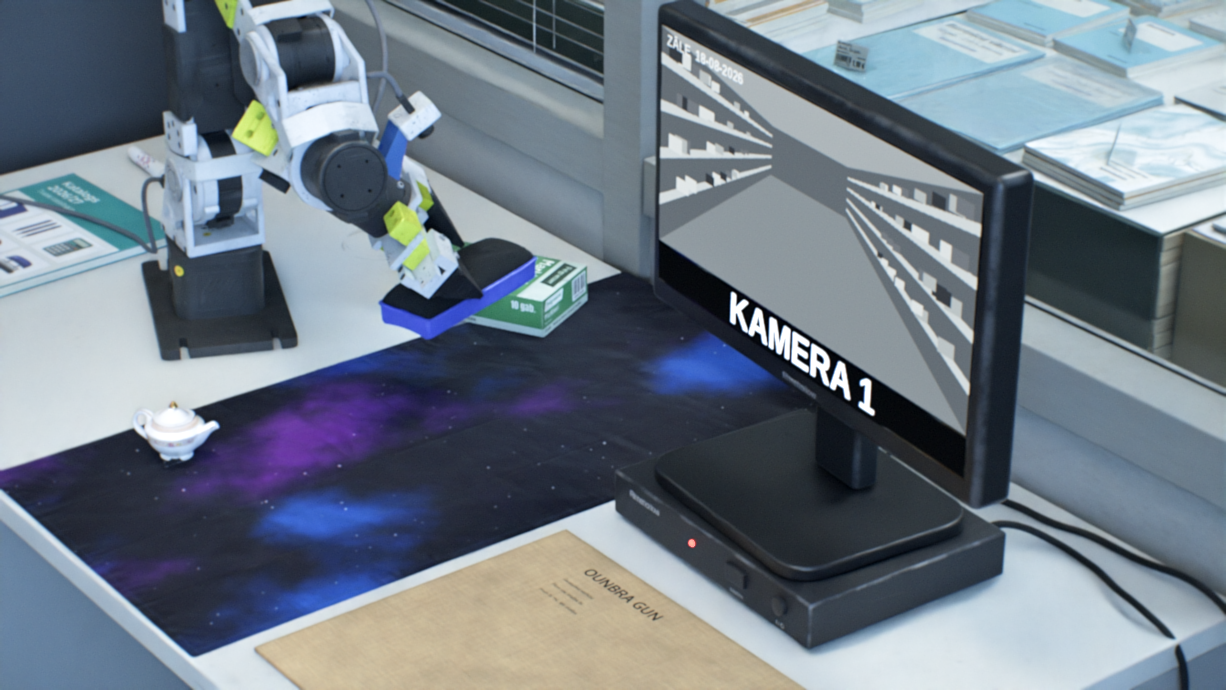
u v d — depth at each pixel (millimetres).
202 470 2289
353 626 2059
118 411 2388
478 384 2439
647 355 2495
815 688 1993
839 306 2031
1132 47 4110
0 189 2846
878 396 2013
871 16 4268
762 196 2089
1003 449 1934
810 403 2409
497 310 2534
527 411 2391
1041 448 2284
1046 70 4032
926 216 1909
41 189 2816
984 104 3901
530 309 2517
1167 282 3557
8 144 3034
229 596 2104
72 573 2163
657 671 2005
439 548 2172
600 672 2003
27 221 2739
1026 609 2096
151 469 2288
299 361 2481
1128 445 2184
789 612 2038
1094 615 2089
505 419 2377
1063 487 2275
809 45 4165
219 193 2471
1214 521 2143
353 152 2181
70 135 3080
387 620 2067
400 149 2291
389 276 2652
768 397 2419
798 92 2015
